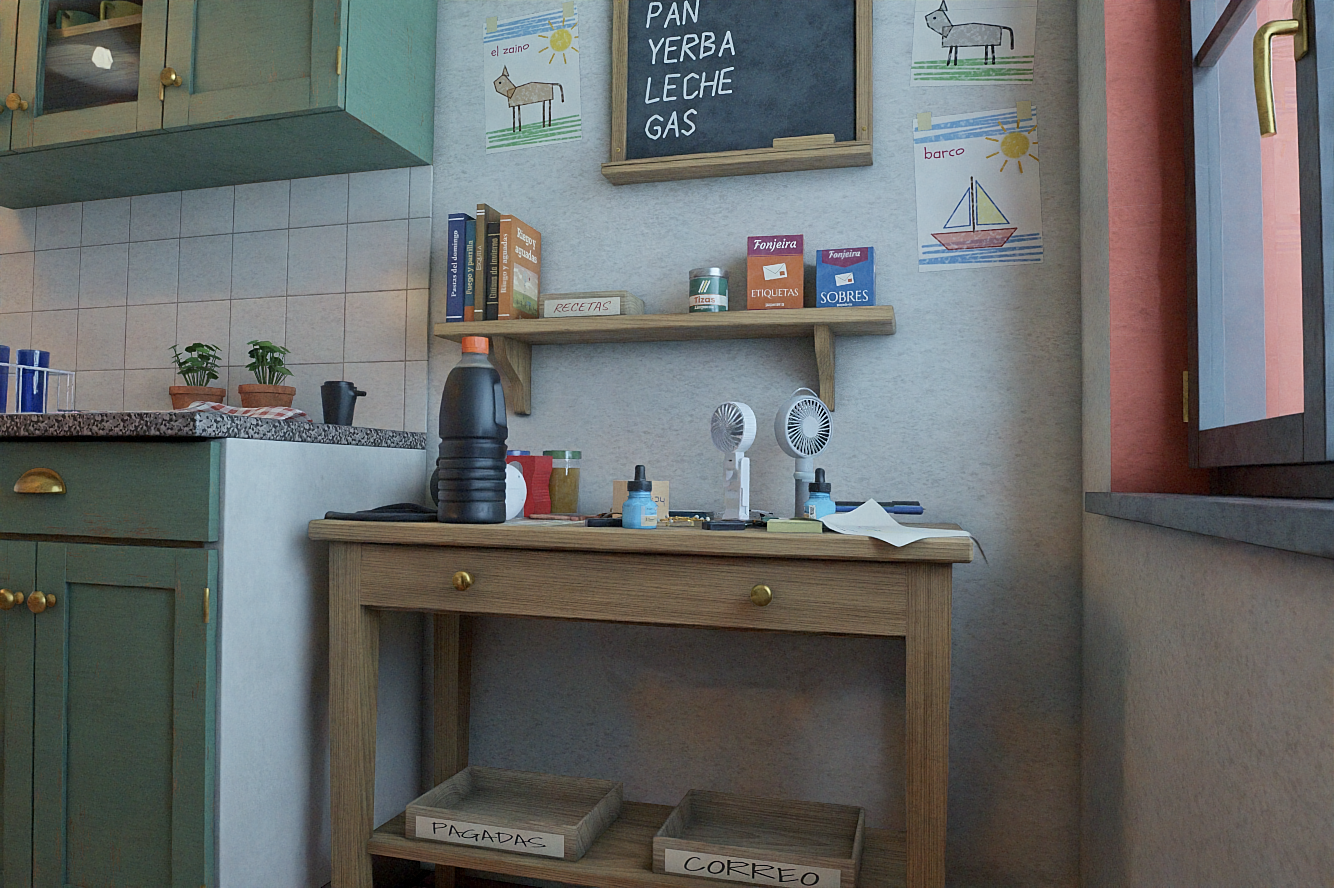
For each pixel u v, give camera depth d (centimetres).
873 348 166.8
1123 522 123.6
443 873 177.2
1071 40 158.9
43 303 221.1
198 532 134.1
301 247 200.5
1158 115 132.0
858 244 168.1
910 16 166.7
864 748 164.9
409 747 184.7
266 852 143.6
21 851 142.0
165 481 136.1
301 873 151.8
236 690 137.5
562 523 143.4
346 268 197.1
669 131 177.6
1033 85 160.5
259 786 142.2
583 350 182.3
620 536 131.2
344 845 145.7
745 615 128.5
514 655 184.3
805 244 170.8
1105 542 135.7
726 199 175.3
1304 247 86.9
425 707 189.5
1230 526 71.0
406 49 182.4
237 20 169.2
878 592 123.6
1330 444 82.5
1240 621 77.2
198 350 193.4
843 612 124.8
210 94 169.3
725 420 148.0
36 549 143.1
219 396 195.4
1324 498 91.1
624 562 133.6
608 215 181.8
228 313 205.4
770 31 172.7
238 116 167.3
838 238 169.1
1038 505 158.1
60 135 179.5
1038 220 159.5
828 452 168.4
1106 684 133.8
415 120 186.0
